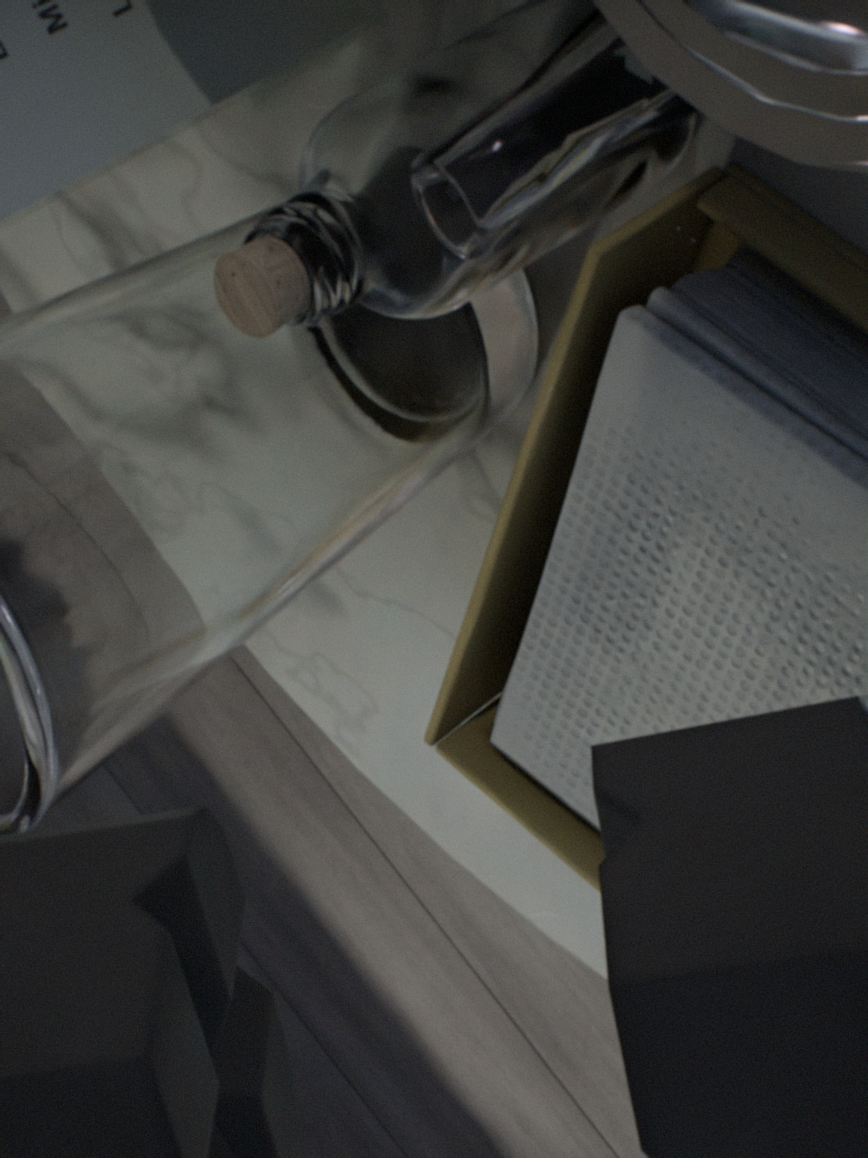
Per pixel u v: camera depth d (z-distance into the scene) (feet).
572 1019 6.567
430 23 1.581
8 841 0.287
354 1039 7.440
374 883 6.893
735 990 0.239
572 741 1.667
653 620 1.548
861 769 0.262
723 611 1.498
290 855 7.129
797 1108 0.246
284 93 1.710
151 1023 0.250
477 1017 6.890
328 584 1.980
